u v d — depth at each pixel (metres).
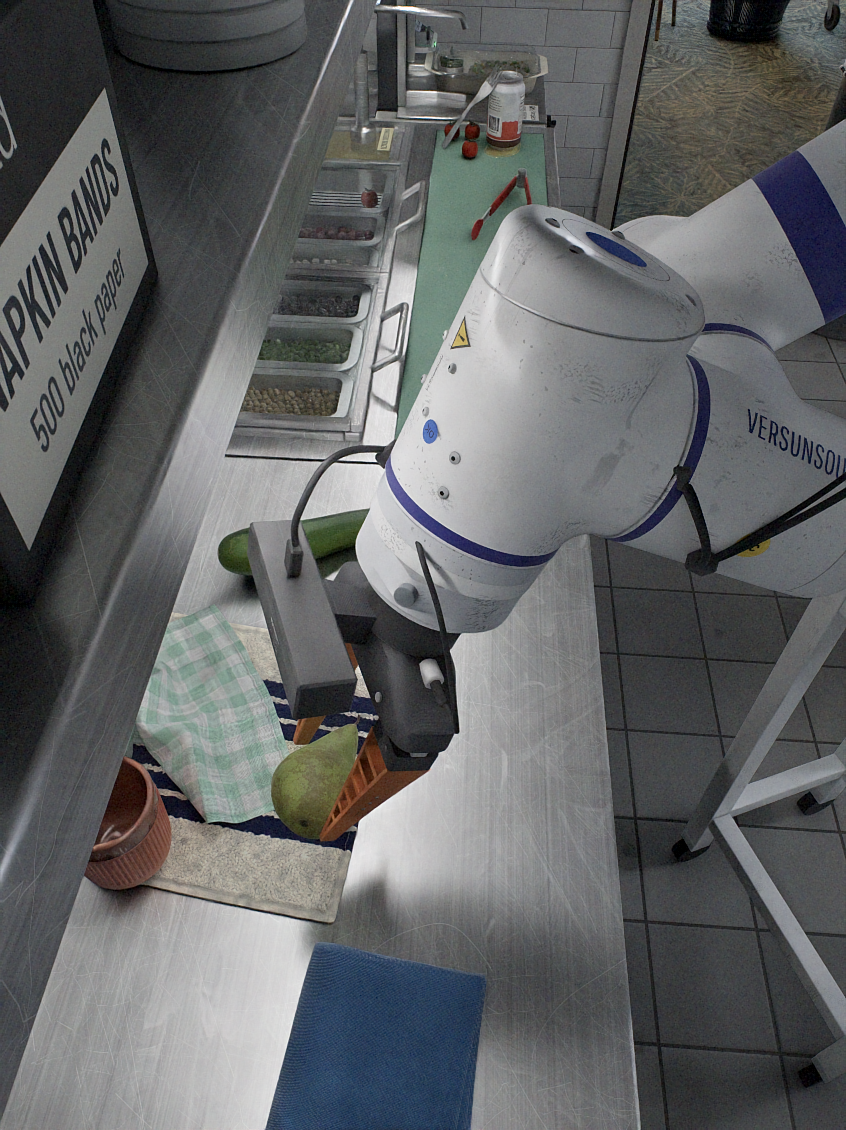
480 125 1.700
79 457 0.199
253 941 0.657
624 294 0.333
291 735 0.772
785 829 1.679
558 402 0.357
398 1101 0.582
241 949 0.653
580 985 0.639
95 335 0.209
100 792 0.177
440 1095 0.584
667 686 1.899
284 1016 0.622
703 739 1.811
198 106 0.350
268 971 0.643
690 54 4.617
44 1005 0.625
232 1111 0.583
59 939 0.161
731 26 4.728
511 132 1.590
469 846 0.709
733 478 0.396
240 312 0.264
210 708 0.779
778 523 0.407
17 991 0.146
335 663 0.416
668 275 0.373
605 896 0.683
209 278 0.261
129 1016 0.621
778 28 4.795
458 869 0.696
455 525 0.396
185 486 0.220
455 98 1.781
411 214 1.447
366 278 1.265
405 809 0.731
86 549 0.186
